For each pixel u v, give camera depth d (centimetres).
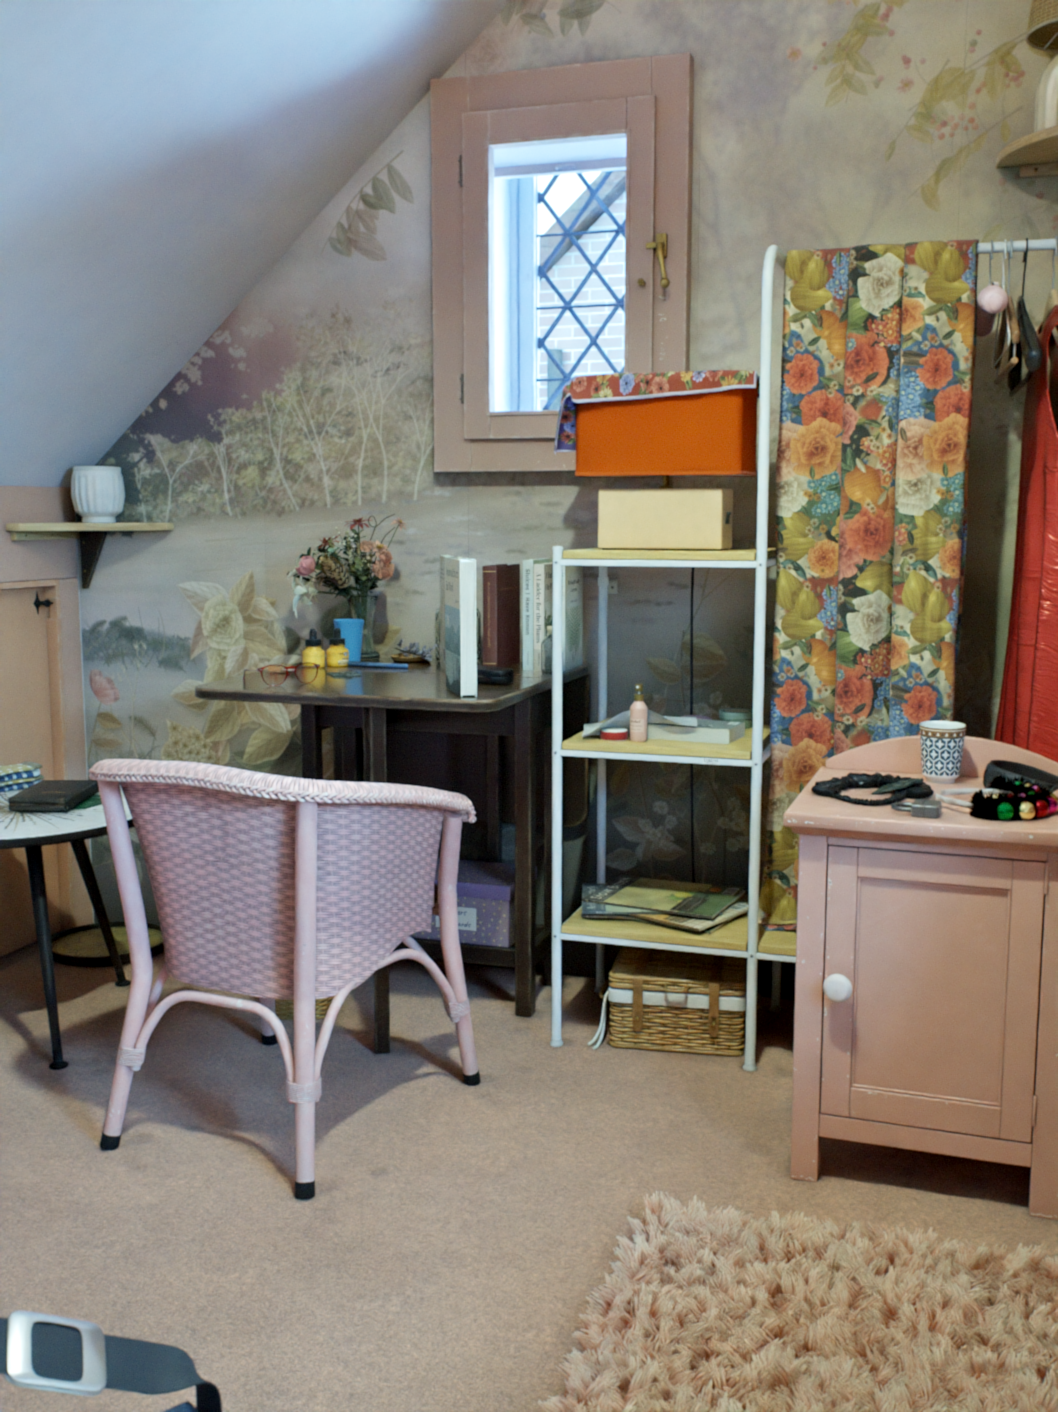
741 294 299.3
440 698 260.7
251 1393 174.8
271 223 316.6
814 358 269.0
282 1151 241.0
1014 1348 178.5
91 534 357.3
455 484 325.6
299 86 280.3
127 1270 203.1
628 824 323.0
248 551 345.2
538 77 302.6
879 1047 224.0
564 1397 174.0
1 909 343.3
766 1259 202.7
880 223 288.5
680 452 269.1
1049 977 213.0
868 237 289.6
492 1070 276.0
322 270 329.2
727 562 264.5
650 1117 254.5
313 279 330.3
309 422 335.4
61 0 218.7
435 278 315.9
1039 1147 216.8
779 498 274.4
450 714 303.4
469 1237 212.4
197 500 347.9
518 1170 234.0
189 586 351.8
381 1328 188.7
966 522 267.8
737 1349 179.3
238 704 351.7
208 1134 247.6
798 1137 229.6
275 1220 217.5
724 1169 234.4
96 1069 276.5
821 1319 184.1
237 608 348.2
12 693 343.7
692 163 298.7
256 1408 171.8
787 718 280.1
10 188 247.0
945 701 268.4
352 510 334.8
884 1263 199.4
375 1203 222.8
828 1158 238.4
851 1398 169.4
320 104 290.6
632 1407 166.6
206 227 299.9
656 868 322.2
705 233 300.1
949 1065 220.6
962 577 269.1
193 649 353.8
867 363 264.6
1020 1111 217.1
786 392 271.6
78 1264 204.8
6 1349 112.1
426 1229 214.8
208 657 352.7
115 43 234.7
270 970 232.4
